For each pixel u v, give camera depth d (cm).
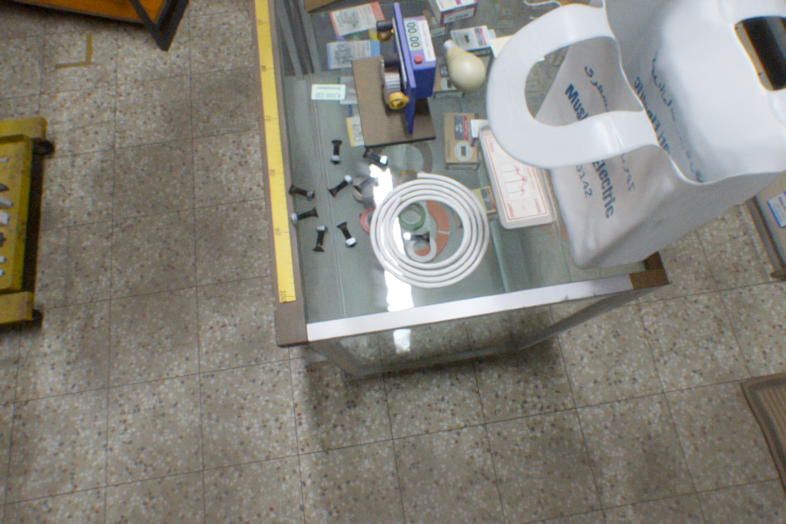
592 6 51.7
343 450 146.5
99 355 155.3
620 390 151.8
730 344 156.2
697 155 52.3
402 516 140.9
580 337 157.0
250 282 162.9
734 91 48.1
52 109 184.1
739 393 151.5
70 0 182.5
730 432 147.9
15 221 153.1
